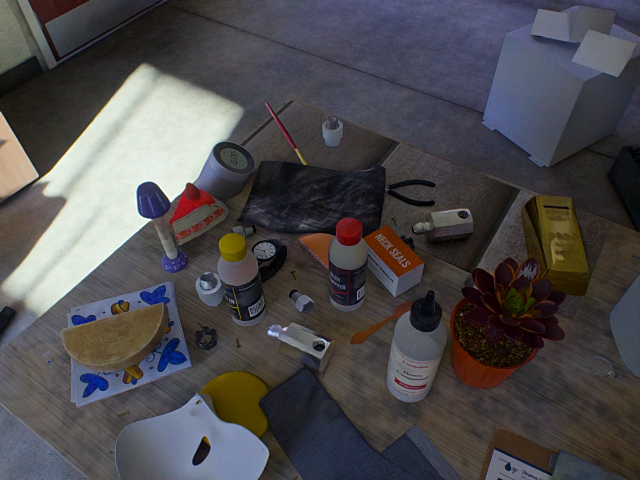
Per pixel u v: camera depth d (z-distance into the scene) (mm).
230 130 2462
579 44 2092
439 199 912
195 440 640
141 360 717
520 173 2244
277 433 652
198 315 773
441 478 621
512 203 904
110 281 815
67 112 2572
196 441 639
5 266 1969
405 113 2522
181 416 656
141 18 3156
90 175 2280
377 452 640
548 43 2101
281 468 634
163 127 2485
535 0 3217
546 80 2076
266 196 923
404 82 2686
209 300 761
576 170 2250
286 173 954
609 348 728
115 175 2278
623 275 806
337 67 2784
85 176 2277
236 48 2922
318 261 803
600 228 864
